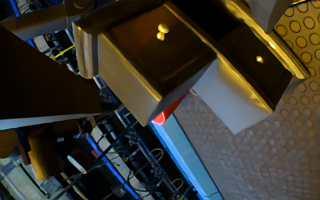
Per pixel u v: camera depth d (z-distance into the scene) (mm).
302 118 303
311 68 246
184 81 207
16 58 57
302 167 352
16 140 296
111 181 4735
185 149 677
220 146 553
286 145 364
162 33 216
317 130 285
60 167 327
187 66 214
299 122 312
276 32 263
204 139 595
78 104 74
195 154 682
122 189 3250
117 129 3438
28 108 55
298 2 222
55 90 67
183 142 670
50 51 2711
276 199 481
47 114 60
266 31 57
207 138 580
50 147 326
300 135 323
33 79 61
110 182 4732
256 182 514
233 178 597
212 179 716
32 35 397
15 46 58
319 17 194
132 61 198
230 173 594
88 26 189
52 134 347
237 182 593
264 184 490
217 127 515
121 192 3227
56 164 321
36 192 2440
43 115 59
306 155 330
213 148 586
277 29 259
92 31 194
